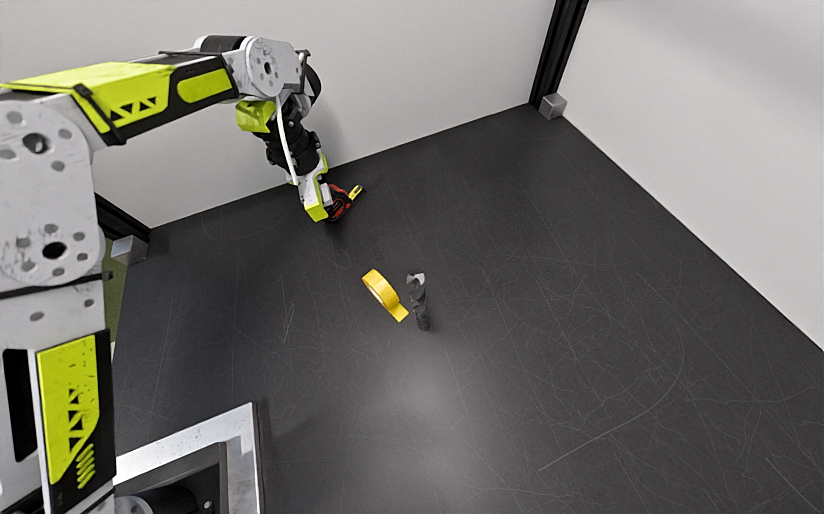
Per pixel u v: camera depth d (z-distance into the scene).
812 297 0.376
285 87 0.382
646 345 0.408
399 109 0.594
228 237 0.576
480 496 0.343
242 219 0.597
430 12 0.474
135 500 0.293
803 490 0.321
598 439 0.360
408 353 0.433
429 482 0.354
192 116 0.470
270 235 0.569
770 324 0.407
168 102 0.228
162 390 0.439
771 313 0.414
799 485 0.323
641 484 0.335
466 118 0.674
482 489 0.346
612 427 0.365
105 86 0.189
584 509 0.329
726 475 0.333
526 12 0.529
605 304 0.442
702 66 0.398
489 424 0.379
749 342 0.398
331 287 0.500
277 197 0.619
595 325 0.428
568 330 0.428
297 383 0.426
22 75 0.367
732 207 0.423
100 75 0.205
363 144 0.630
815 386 0.367
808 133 0.330
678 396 0.375
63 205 0.181
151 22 0.370
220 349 0.463
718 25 0.369
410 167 0.627
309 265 0.526
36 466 0.235
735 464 0.337
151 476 0.359
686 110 0.434
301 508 0.353
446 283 0.484
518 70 0.621
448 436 0.376
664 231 0.494
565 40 0.569
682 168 0.467
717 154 0.417
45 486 0.203
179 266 0.552
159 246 0.581
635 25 0.458
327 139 0.589
